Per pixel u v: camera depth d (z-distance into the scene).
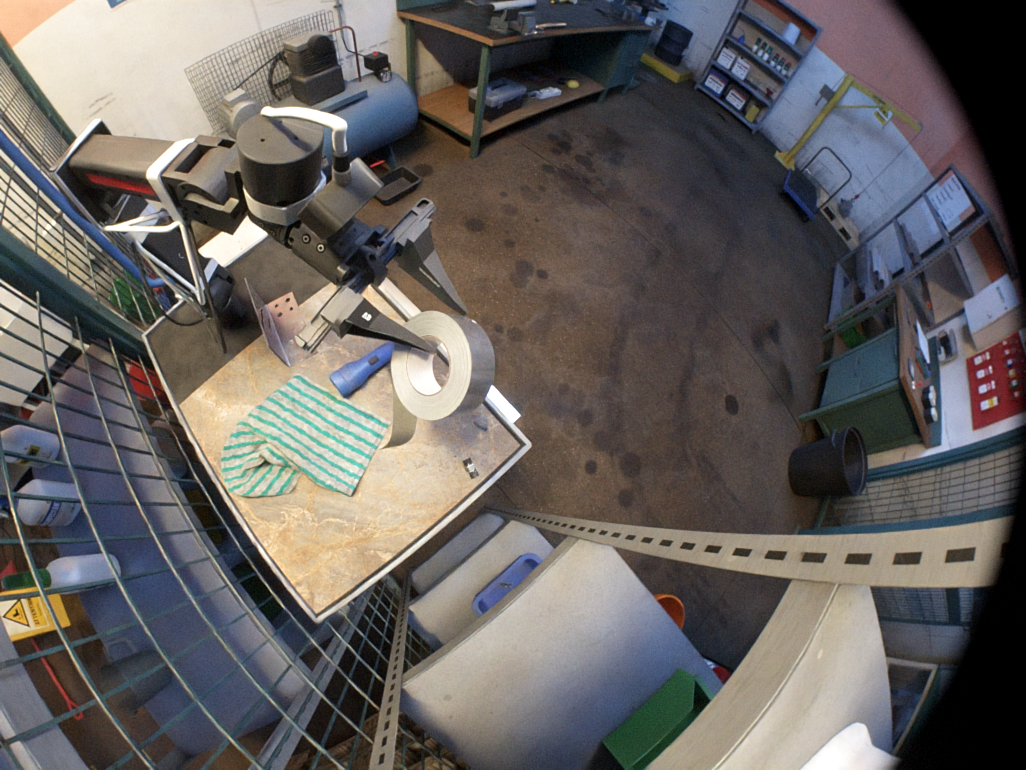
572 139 2.148
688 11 2.042
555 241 1.834
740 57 1.893
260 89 1.403
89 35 0.602
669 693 0.370
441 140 2.128
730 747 0.071
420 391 0.304
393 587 1.213
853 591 0.082
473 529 1.317
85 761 0.853
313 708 0.394
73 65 0.655
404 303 0.686
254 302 0.555
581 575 0.484
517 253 1.810
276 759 0.254
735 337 1.633
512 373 1.608
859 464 0.950
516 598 0.482
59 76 0.643
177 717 0.186
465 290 1.745
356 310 0.257
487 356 0.277
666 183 2.025
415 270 0.304
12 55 0.393
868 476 0.892
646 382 1.571
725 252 1.831
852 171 1.611
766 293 1.731
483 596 0.790
